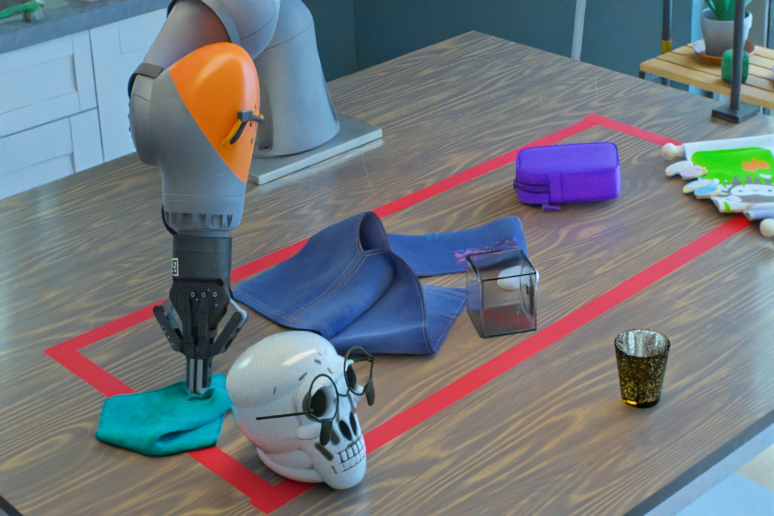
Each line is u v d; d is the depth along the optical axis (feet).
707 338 6.320
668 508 5.508
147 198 7.979
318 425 5.283
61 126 11.101
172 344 6.011
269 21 6.261
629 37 12.387
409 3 14.548
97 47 11.135
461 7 13.957
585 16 12.723
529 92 9.139
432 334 6.455
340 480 5.395
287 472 5.474
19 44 10.629
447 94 9.184
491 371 6.168
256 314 6.728
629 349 5.934
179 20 6.119
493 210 7.606
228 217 5.888
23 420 6.017
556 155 7.675
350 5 15.245
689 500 5.598
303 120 8.299
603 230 7.325
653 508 5.373
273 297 6.847
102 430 5.874
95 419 5.995
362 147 8.473
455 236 7.316
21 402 6.144
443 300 6.711
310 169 8.221
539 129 8.578
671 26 11.998
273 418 5.341
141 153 5.900
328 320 6.488
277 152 8.260
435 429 5.797
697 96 8.924
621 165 8.042
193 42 6.155
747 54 10.444
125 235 7.568
